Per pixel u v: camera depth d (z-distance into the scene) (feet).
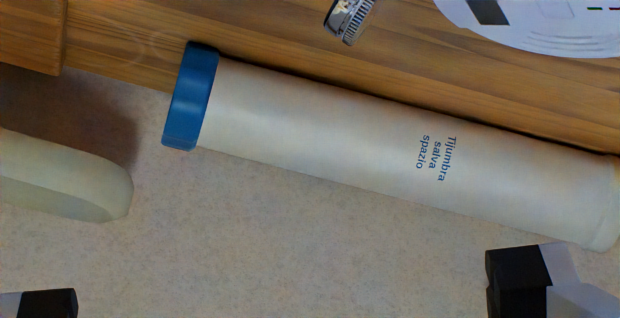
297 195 3.048
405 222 3.062
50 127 3.020
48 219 2.964
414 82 2.694
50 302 0.893
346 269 3.016
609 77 2.481
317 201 3.050
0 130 2.601
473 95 2.687
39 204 2.723
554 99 2.620
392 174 2.710
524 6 2.032
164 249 2.978
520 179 2.707
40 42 2.800
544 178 2.711
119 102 3.055
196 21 2.663
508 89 2.625
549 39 2.126
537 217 2.734
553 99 2.621
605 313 0.816
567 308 0.839
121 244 2.969
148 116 3.055
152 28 2.742
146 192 3.007
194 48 2.704
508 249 0.893
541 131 2.774
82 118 3.035
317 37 2.604
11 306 0.893
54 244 2.951
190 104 2.663
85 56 2.962
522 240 3.085
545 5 2.013
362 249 3.033
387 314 3.000
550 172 2.714
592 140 2.758
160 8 2.646
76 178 2.594
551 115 2.691
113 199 2.632
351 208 3.055
